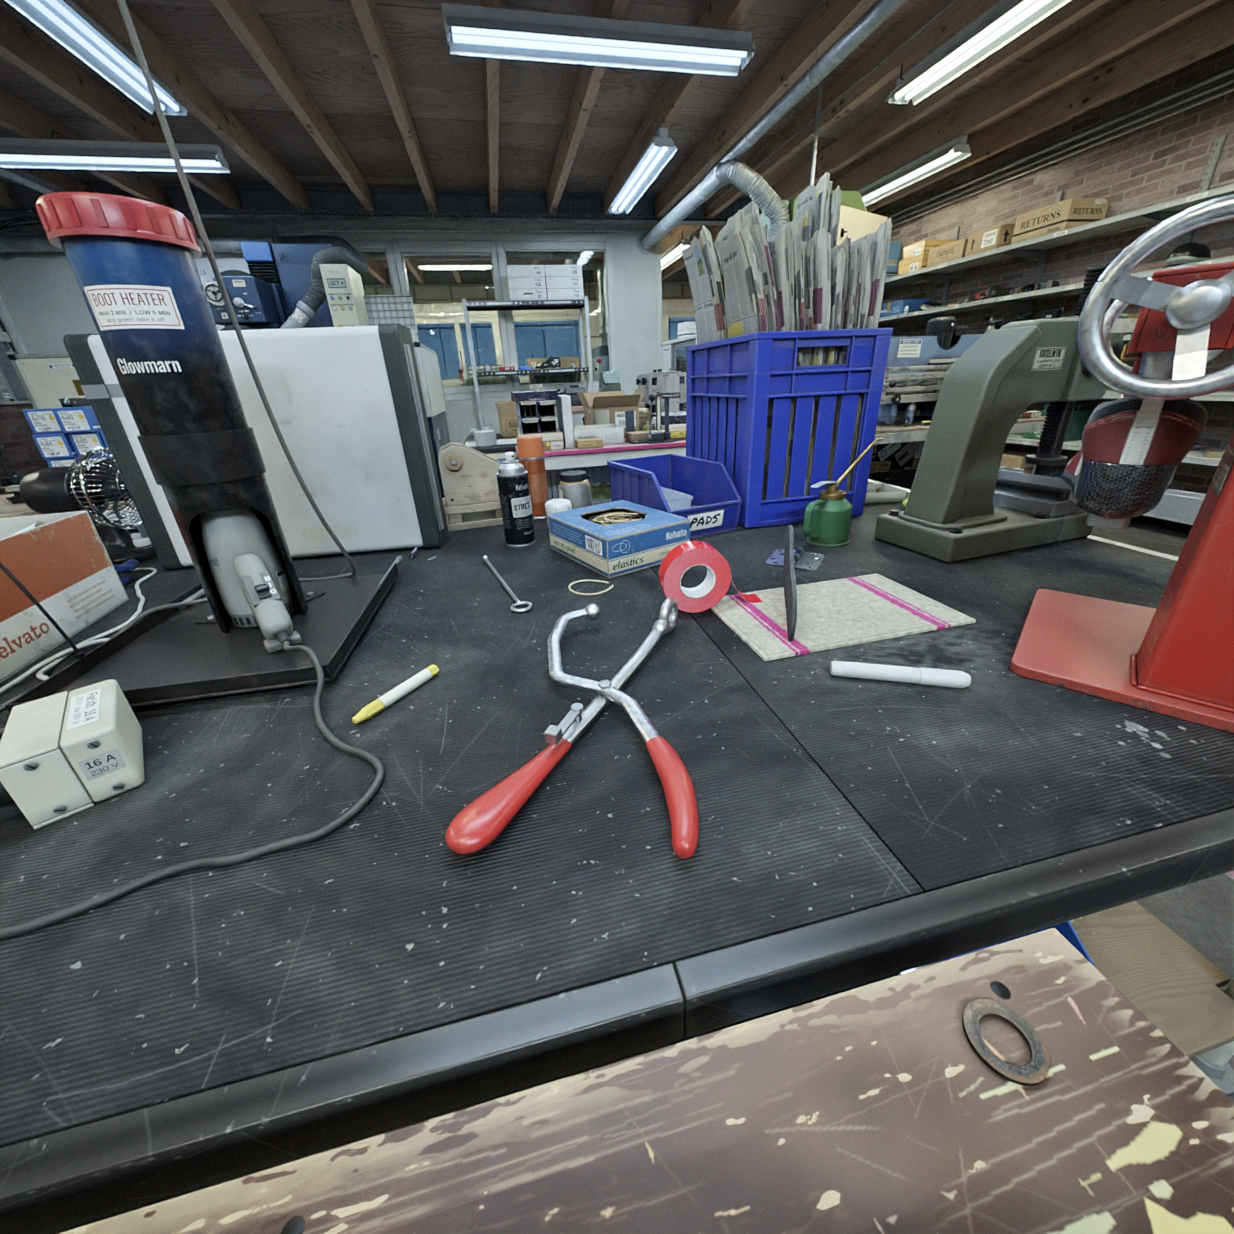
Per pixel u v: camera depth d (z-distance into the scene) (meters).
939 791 0.403
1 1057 0.266
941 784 0.410
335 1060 0.259
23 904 0.347
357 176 4.416
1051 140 4.049
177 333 0.560
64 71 2.831
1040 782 0.407
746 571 0.870
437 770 0.451
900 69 3.007
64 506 1.009
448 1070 0.254
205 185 4.183
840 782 0.417
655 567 0.908
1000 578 0.794
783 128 4.105
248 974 0.299
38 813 0.406
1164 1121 0.217
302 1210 0.205
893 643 0.622
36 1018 0.282
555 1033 0.265
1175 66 3.112
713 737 0.476
